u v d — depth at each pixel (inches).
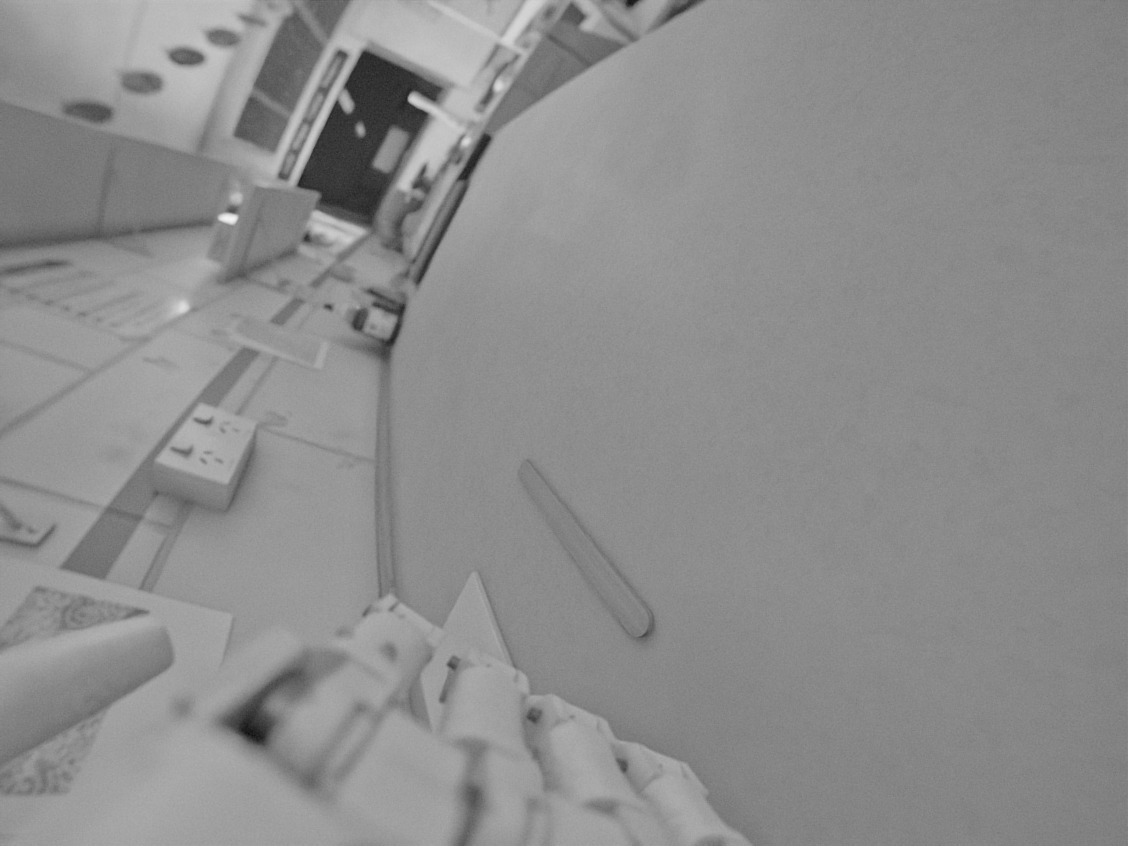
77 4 33.81
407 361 24.05
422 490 13.78
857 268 3.46
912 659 2.17
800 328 3.99
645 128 8.23
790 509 3.60
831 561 3.06
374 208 123.26
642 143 8.14
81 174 17.69
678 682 3.95
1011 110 2.11
